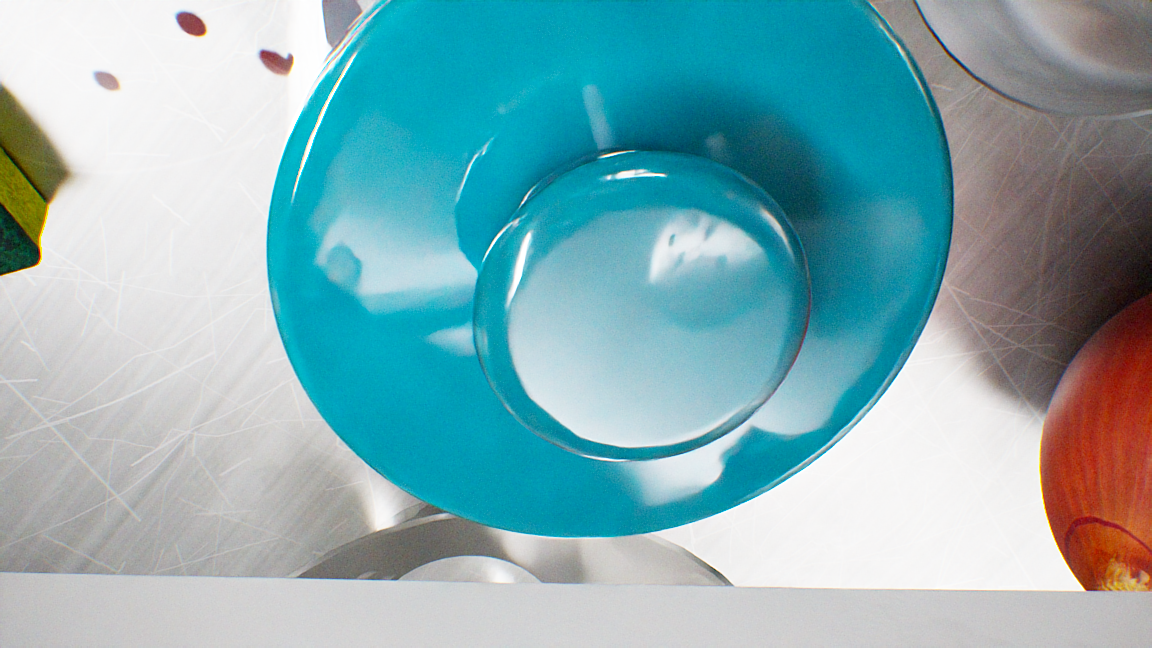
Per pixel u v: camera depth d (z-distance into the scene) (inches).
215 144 15.06
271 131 15.08
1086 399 15.62
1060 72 14.56
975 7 14.61
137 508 16.47
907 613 2.93
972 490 17.81
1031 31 14.83
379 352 12.10
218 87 14.84
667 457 11.85
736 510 17.48
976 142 16.13
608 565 15.55
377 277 11.85
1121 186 16.55
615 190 10.92
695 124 11.69
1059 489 15.78
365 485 16.73
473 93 11.39
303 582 3.08
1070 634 2.80
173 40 14.61
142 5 14.44
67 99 14.68
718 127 11.73
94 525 16.48
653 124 11.65
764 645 2.69
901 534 17.91
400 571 16.05
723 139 11.77
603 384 11.46
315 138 11.39
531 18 11.24
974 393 17.31
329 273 11.80
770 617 2.87
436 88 11.35
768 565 17.83
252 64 14.80
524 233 10.99
